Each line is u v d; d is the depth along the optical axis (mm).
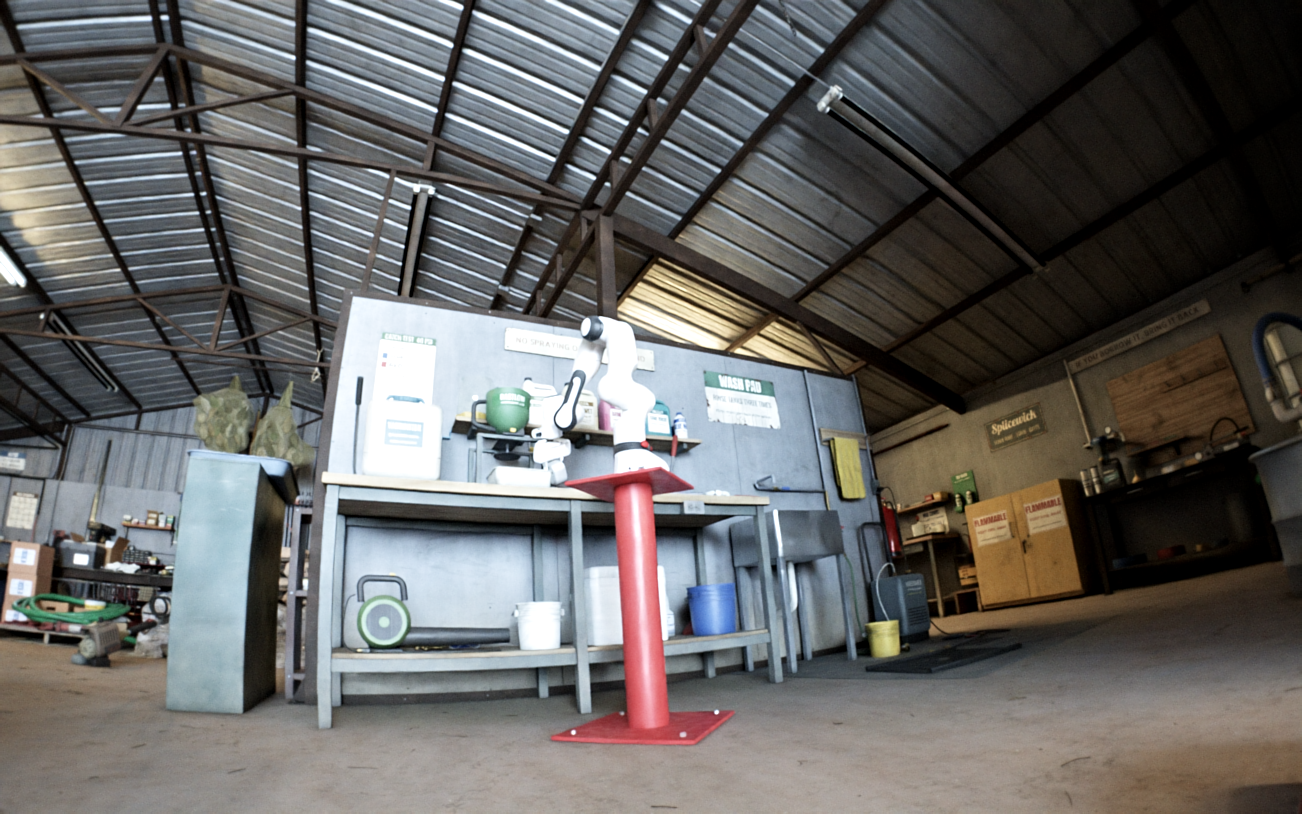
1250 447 2864
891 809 737
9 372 5233
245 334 7274
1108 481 3872
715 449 3522
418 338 2860
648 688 1630
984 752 910
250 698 1811
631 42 3121
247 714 1670
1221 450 3140
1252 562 3057
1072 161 3173
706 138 3721
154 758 953
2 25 2200
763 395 3873
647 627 1698
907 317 5085
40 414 6675
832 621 3493
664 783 1041
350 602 2286
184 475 7935
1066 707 1064
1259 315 3177
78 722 1118
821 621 3452
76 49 2624
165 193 4421
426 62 3353
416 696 2273
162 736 1164
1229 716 669
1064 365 4852
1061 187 3387
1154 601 2565
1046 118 2983
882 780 882
